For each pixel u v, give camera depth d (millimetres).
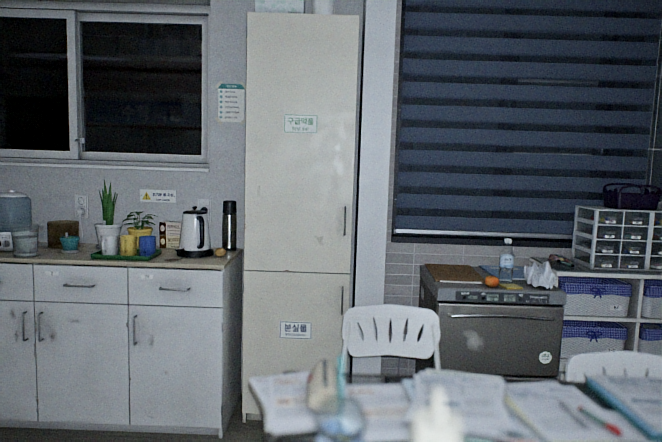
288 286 2608
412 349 2068
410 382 1466
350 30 2463
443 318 2378
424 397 1368
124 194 2930
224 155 2897
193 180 2915
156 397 2516
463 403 1333
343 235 2574
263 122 2518
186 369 2498
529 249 2931
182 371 2499
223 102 2863
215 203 2928
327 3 2515
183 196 2926
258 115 2514
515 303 2376
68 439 2505
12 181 2932
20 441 2475
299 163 2538
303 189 2552
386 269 2956
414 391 1408
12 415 2537
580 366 1627
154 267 2712
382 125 2501
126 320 2475
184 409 2521
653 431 1214
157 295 2458
